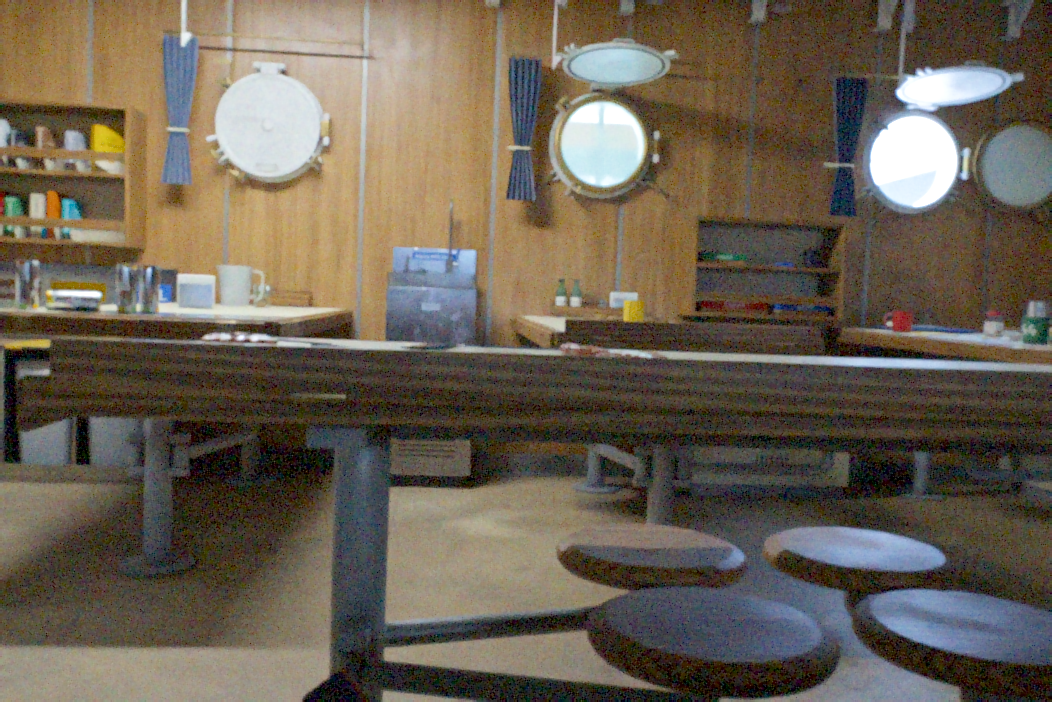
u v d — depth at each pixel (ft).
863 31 14.106
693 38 13.900
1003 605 4.039
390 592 8.362
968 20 14.230
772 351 8.260
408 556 9.521
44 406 2.790
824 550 4.847
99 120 13.248
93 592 8.047
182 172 13.118
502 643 7.244
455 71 13.642
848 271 14.333
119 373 2.757
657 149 13.778
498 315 13.929
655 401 2.898
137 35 13.241
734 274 14.160
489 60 13.672
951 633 3.668
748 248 14.152
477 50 13.648
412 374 2.829
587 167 13.731
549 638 7.390
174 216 13.446
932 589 4.474
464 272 13.799
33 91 13.174
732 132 14.042
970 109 14.326
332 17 13.446
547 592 8.539
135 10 13.217
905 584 4.434
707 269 14.121
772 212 14.174
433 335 12.686
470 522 11.041
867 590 4.448
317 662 6.734
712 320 14.205
